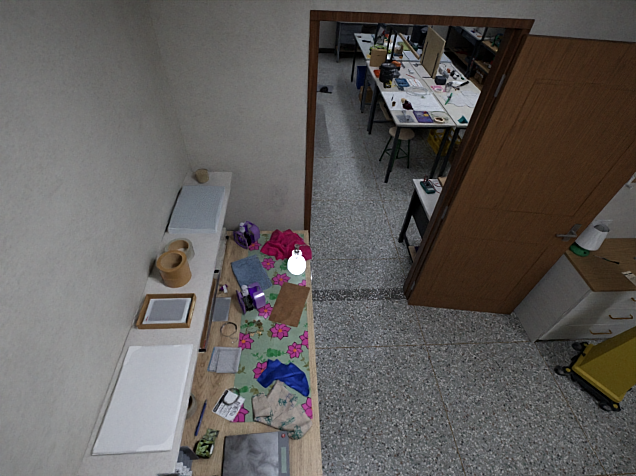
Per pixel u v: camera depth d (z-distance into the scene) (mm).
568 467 2085
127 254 1116
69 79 831
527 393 2392
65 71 817
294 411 1387
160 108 1411
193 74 1482
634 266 2262
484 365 2523
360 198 3856
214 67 1466
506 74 1552
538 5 1366
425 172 4290
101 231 965
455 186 2019
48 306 752
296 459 1280
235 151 1771
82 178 879
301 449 1304
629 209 2257
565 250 2249
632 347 2081
